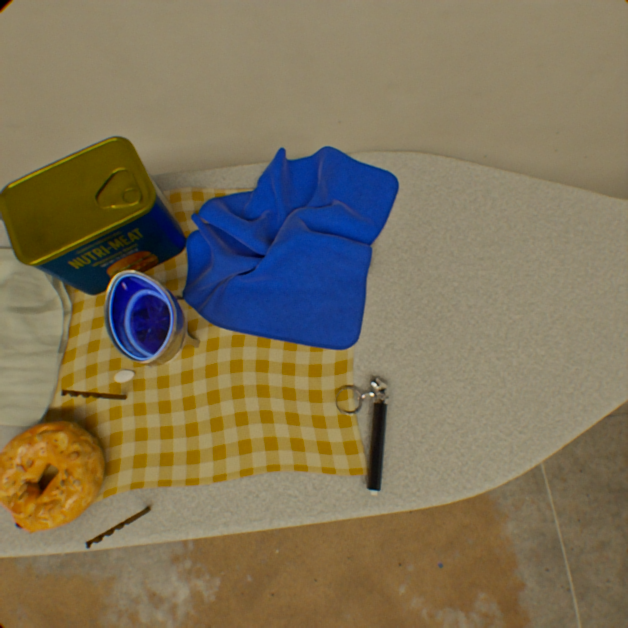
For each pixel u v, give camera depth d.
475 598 1.036
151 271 0.370
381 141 0.558
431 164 0.403
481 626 1.016
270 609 1.032
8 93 0.398
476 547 1.072
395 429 0.328
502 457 0.320
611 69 0.469
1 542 0.303
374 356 0.346
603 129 0.587
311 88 0.451
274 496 0.313
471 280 0.366
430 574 1.054
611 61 0.457
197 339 0.346
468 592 1.040
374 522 1.094
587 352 0.345
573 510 1.097
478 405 0.333
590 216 0.385
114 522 0.308
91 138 0.479
